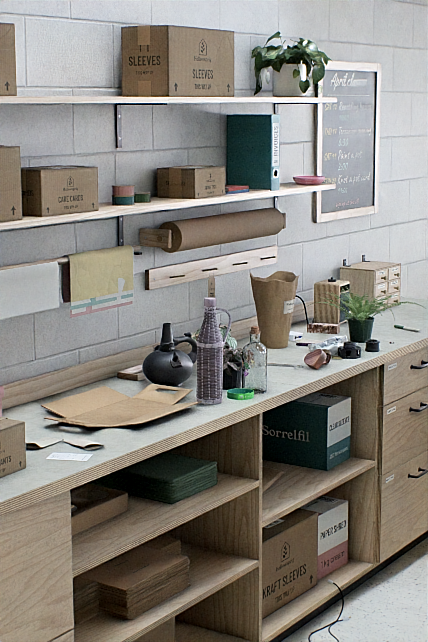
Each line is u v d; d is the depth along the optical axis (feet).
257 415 12.141
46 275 11.363
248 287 15.265
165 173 13.211
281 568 13.355
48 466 9.817
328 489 13.532
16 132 11.532
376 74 17.519
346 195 17.135
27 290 11.166
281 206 15.749
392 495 14.831
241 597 12.592
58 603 9.677
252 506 12.342
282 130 15.588
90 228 12.579
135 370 13.194
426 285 19.833
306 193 16.260
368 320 14.742
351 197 17.267
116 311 13.075
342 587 14.063
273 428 14.380
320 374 13.109
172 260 13.846
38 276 11.271
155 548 11.930
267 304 14.325
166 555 11.743
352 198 17.295
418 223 19.341
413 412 15.118
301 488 13.453
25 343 11.920
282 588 13.416
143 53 12.461
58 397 12.124
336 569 14.539
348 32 16.806
